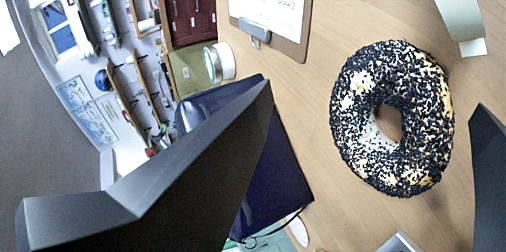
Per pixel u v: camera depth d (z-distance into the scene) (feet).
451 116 0.228
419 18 0.253
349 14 0.422
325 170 0.796
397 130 0.417
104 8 3.775
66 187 4.006
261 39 0.822
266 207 0.870
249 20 0.861
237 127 0.165
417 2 0.238
